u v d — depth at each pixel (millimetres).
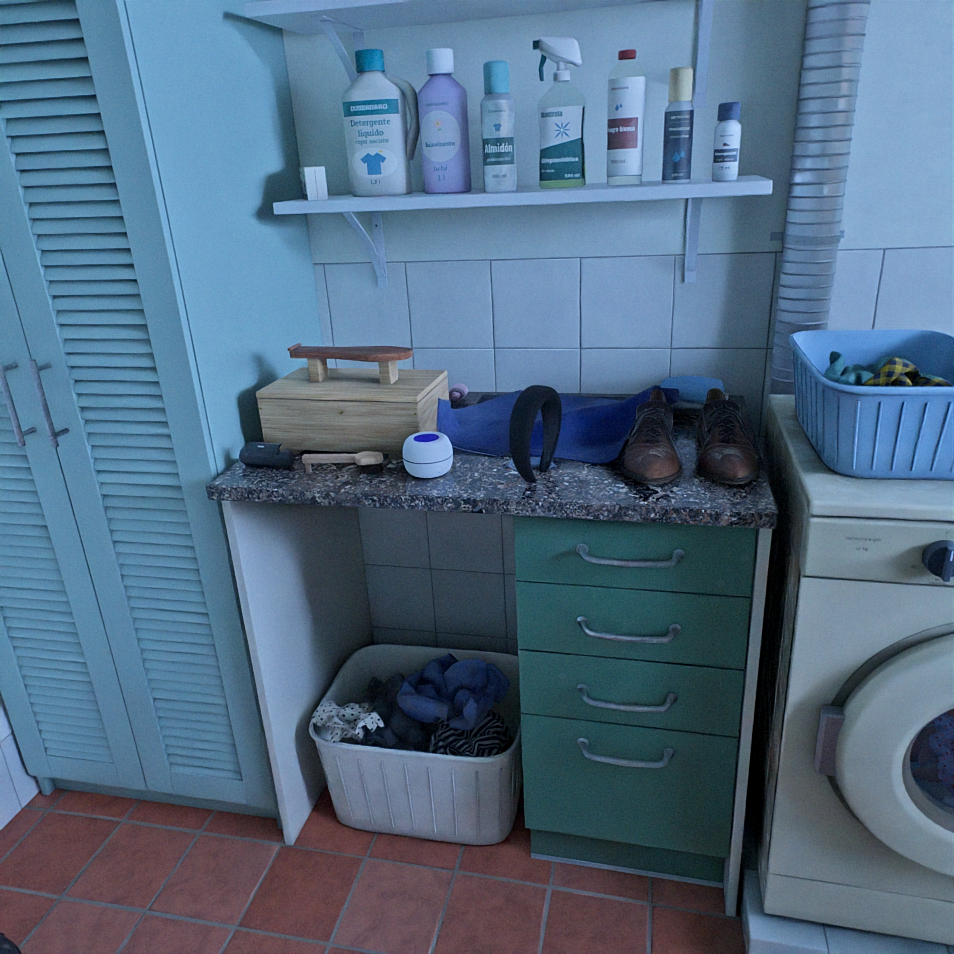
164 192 1307
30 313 1429
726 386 1755
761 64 1511
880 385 1200
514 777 1728
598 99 1595
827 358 1470
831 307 1646
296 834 1804
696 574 1308
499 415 1694
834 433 1189
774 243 1623
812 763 1300
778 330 1615
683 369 1762
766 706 1477
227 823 1862
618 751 1483
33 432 1531
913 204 1543
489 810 1706
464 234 1757
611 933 1553
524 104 1630
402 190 1597
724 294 1683
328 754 1729
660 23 1523
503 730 1818
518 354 1834
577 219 1691
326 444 1508
